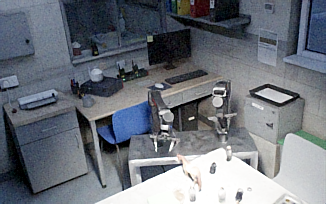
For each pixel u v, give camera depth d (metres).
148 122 3.061
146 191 1.969
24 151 2.919
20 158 3.221
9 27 2.860
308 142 2.196
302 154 2.248
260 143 2.927
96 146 2.992
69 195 3.137
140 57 3.729
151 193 1.951
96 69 3.248
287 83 2.896
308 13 2.661
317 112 2.726
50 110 2.947
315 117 2.756
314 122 2.779
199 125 4.111
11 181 3.392
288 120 2.762
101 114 2.897
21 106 2.983
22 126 2.835
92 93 3.280
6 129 3.234
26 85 3.191
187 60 4.067
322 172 2.132
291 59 2.754
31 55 3.122
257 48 3.067
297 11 2.709
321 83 2.617
